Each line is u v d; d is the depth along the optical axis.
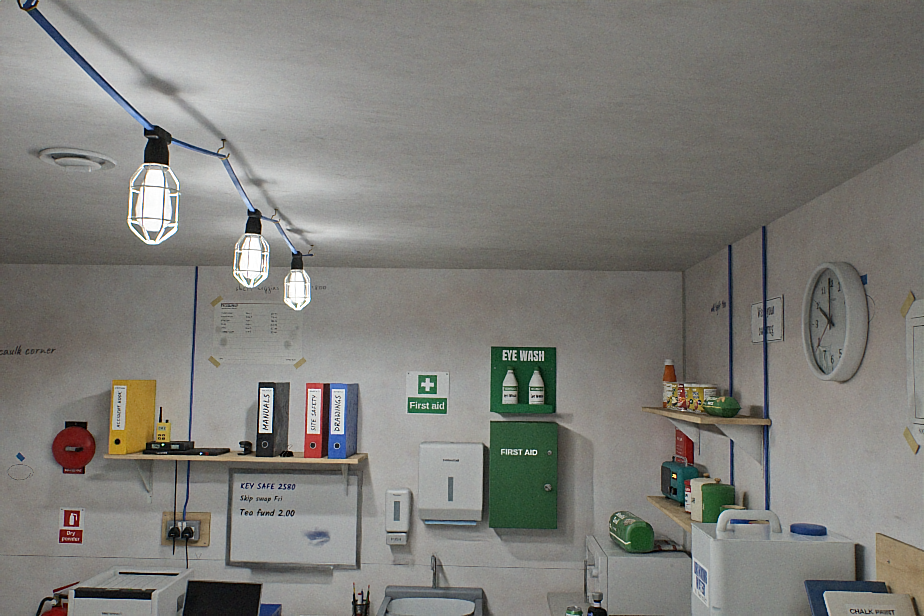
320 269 3.914
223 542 3.830
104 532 3.853
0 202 2.525
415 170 2.051
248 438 3.864
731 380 3.023
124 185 2.268
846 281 1.990
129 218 1.434
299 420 3.862
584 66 1.352
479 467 3.685
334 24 1.206
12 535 3.867
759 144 1.778
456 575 3.781
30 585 3.846
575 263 3.644
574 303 3.860
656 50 1.282
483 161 1.955
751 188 2.182
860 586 1.804
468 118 1.633
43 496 3.876
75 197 2.435
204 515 3.823
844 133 1.690
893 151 1.815
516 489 3.653
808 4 1.118
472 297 3.879
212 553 3.828
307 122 1.676
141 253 3.557
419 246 3.242
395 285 3.896
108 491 3.867
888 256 1.861
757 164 1.942
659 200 2.346
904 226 1.791
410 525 3.806
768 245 2.664
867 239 1.966
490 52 1.301
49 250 3.513
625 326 3.843
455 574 3.782
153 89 1.496
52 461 3.888
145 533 3.846
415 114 1.614
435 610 3.672
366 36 1.247
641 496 3.780
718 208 2.441
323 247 3.307
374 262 3.718
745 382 2.883
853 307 1.958
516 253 3.381
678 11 1.146
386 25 1.207
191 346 3.907
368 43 1.273
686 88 1.446
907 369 1.761
